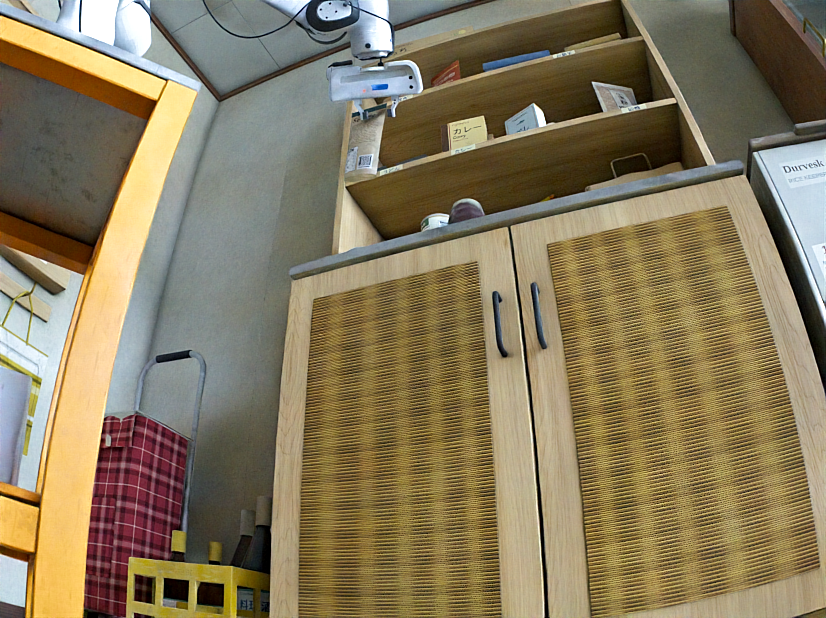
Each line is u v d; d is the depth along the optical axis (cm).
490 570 76.0
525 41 166.3
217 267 195.8
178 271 204.1
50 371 144.8
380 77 117.5
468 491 83.1
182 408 170.5
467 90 155.7
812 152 85.9
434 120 165.4
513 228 103.6
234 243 198.5
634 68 146.6
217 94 255.8
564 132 133.4
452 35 173.7
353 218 150.3
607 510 74.2
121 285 41.3
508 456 83.9
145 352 187.3
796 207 82.8
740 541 64.5
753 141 90.6
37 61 43.7
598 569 70.5
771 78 143.1
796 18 117.9
